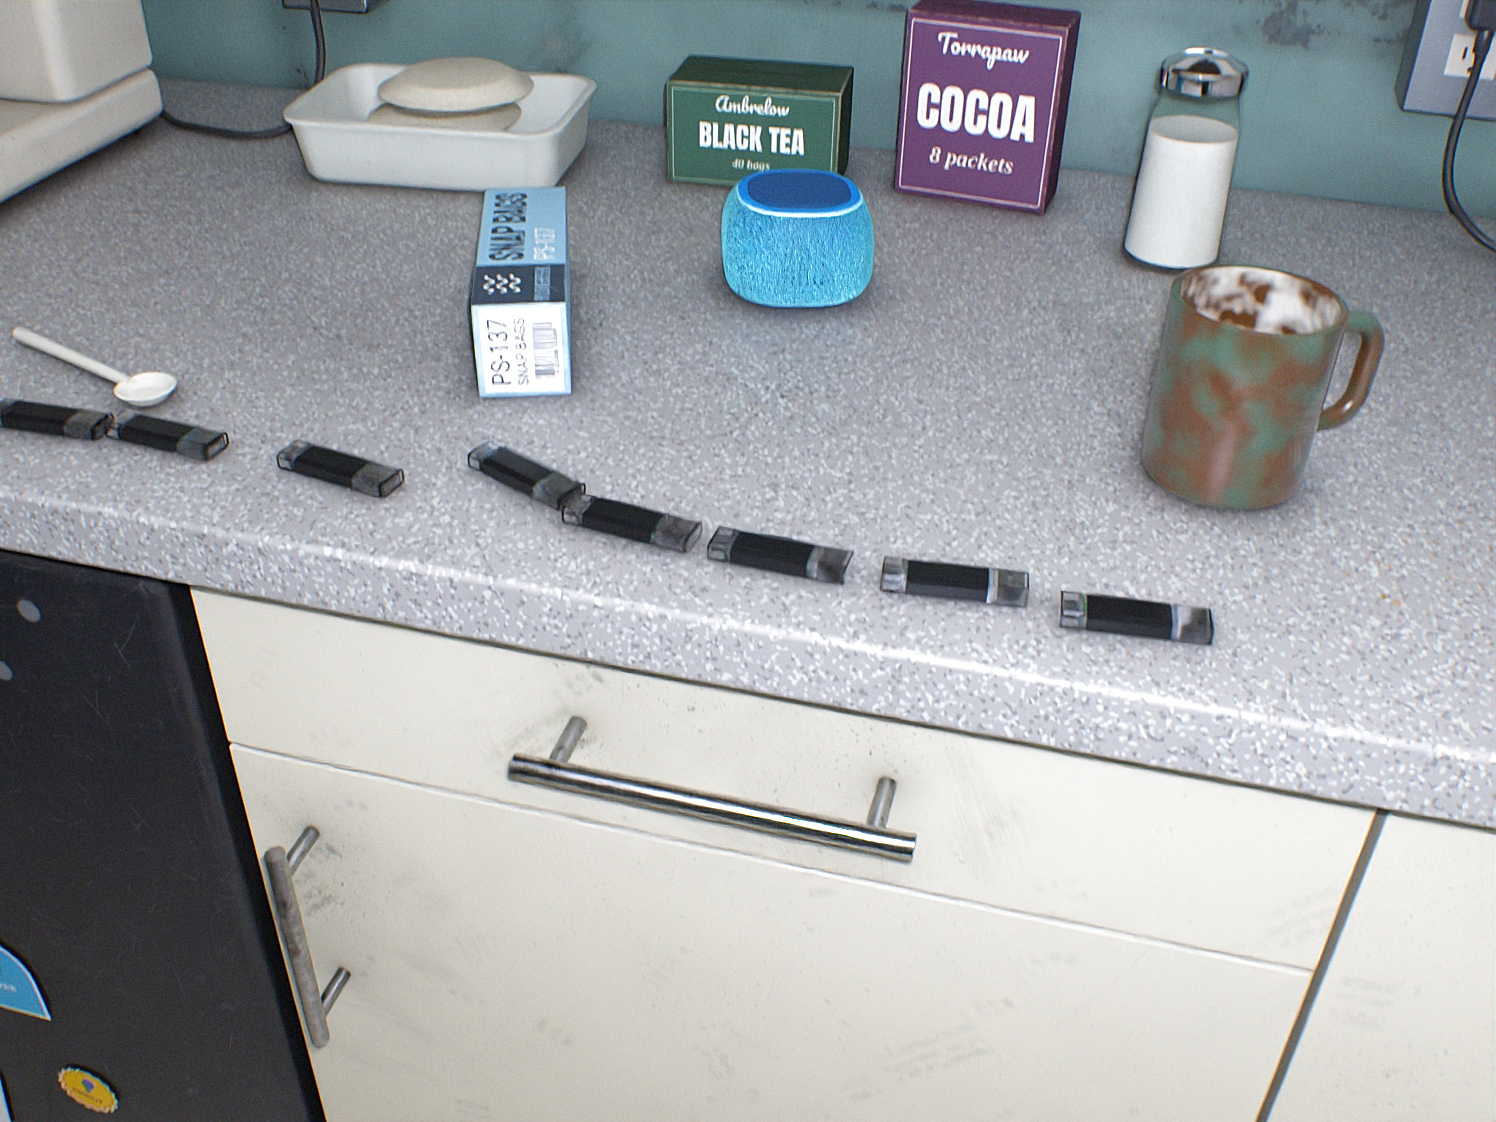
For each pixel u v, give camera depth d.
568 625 0.646
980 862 0.715
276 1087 1.005
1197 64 0.869
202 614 0.767
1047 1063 0.786
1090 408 0.781
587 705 0.727
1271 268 0.701
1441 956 0.670
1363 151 1.032
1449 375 0.821
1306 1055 0.730
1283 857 0.662
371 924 0.882
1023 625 0.622
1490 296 0.913
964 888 0.728
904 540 0.674
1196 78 0.865
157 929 0.933
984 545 0.672
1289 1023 0.720
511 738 0.756
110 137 1.078
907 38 0.979
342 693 0.772
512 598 0.646
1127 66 1.044
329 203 1.012
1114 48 1.039
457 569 0.650
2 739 0.863
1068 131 1.081
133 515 0.684
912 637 0.614
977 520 0.689
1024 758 0.670
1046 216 1.010
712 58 1.056
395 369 0.807
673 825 0.759
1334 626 0.624
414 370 0.807
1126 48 1.037
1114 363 0.826
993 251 0.957
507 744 0.759
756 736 0.708
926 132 1.009
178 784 0.839
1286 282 0.699
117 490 0.700
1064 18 0.957
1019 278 0.922
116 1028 1.021
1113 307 0.888
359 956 0.904
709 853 0.764
